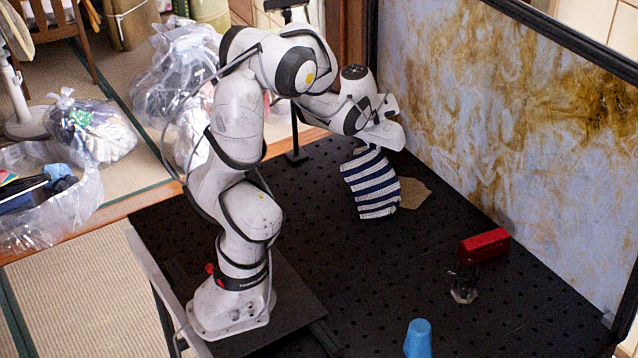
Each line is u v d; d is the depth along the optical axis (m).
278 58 1.428
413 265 1.948
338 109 1.778
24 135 3.825
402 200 2.144
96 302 2.974
